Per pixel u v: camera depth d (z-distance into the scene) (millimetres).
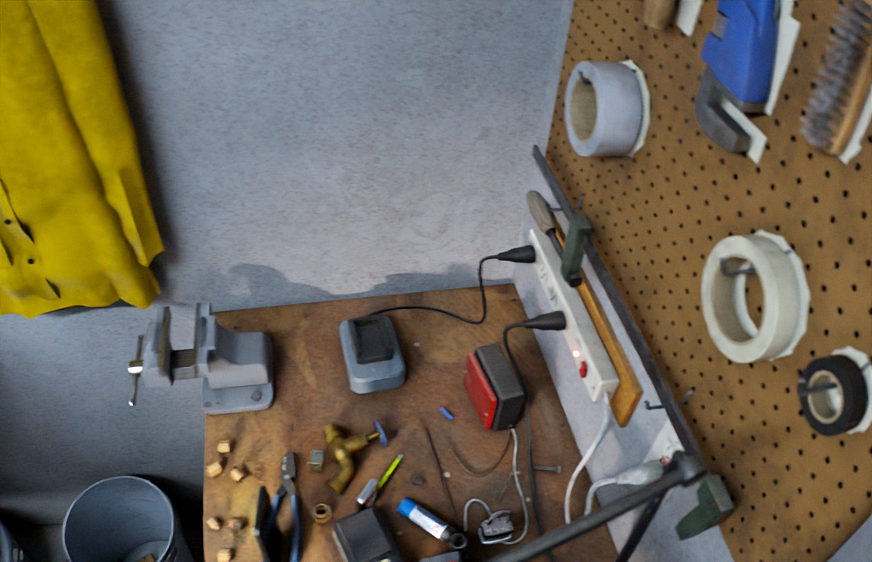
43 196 927
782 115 497
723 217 605
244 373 1114
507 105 1099
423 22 964
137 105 961
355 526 935
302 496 1014
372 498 998
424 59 1010
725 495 591
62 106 843
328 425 1081
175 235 1156
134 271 1095
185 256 1195
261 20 910
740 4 475
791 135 490
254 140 1054
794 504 520
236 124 1026
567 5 955
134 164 963
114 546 1701
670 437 785
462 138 1132
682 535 653
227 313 1281
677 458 464
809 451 500
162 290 1242
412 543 969
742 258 559
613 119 717
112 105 873
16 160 868
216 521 956
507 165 1192
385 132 1094
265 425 1104
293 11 911
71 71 814
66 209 973
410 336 1266
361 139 1094
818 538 484
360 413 1134
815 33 436
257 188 1122
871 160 403
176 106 979
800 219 494
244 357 1112
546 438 1117
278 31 929
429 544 969
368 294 1361
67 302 1123
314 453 1069
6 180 883
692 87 626
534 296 1271
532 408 1161
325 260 1272
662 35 665
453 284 1388
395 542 968
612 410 935
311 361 1209
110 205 1002
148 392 1449
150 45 897
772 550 551
